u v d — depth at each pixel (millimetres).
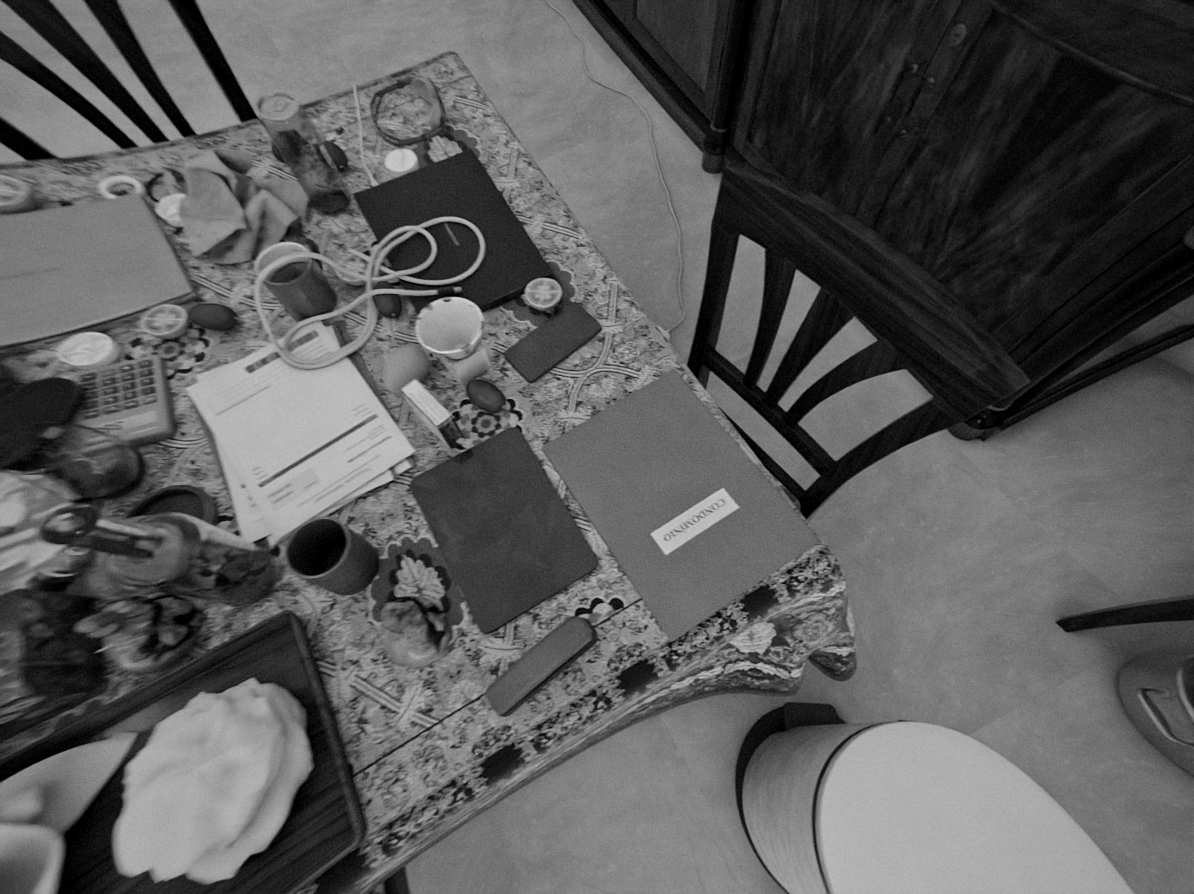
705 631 771
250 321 1006
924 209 1523
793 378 1025
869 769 851
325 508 854
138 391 937
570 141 2247
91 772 738
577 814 1362
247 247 1043
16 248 1039
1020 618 1503
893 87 1408
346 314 1006
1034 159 1283
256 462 888
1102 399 1732
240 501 866
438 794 709
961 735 873
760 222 943
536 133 2270
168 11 2524
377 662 776
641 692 766
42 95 2332
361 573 781
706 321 1110
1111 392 1739
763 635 894
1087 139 1212
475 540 828
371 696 759
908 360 863
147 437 904
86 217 1068
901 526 1602
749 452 875
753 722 1423
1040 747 1399
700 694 978
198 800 628
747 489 840
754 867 1316
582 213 2103
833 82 1596
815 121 1699
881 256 833
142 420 913
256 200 1030
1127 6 1126
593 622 784
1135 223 1201
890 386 1775
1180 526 1588
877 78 1488
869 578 1549
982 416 1594
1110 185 1213
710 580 789
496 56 2447
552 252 1045
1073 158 1236
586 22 2507
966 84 1331
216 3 2554
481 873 1329
